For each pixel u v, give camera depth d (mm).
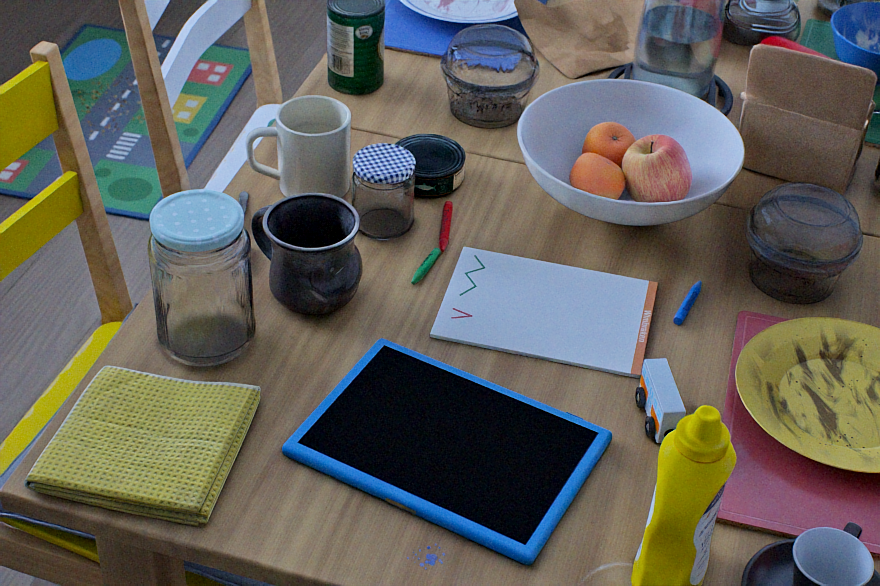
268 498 1172
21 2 3369
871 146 1645
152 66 1781
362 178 1413
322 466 1189
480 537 1135
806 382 1297
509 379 1300
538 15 1820
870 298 1419
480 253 1442
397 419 1234
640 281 1417
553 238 1475
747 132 1562
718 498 1033
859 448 1232
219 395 1245
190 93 3063
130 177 2803
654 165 1455
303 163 1463
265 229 1307
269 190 1521
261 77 2196
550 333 1348
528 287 1402
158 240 1209
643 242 1477
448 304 1375
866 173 1600
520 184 1551
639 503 1186
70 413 1227
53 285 2537
